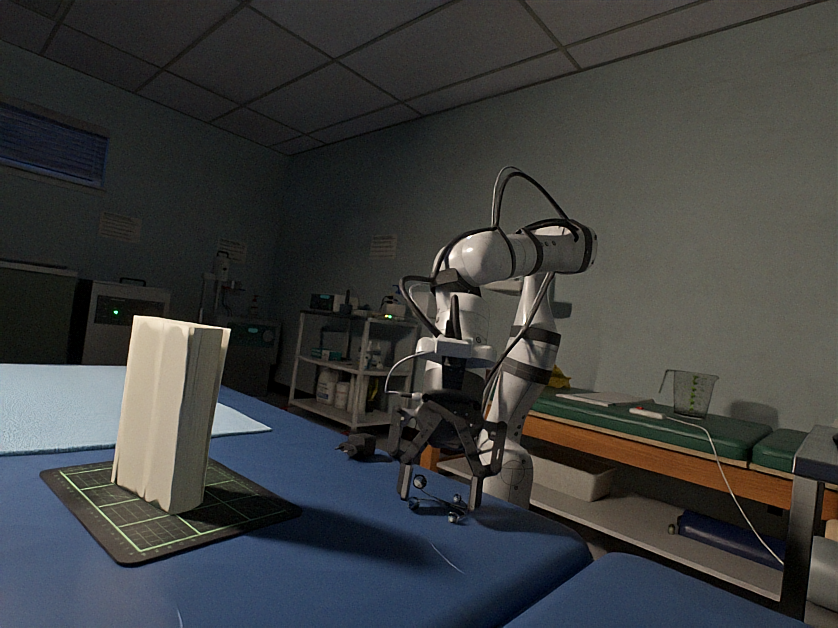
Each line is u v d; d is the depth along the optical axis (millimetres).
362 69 2996
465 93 3129
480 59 2722
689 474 1470
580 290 2581
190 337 440
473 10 2316
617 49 2474
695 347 2176
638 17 2219
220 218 4398
